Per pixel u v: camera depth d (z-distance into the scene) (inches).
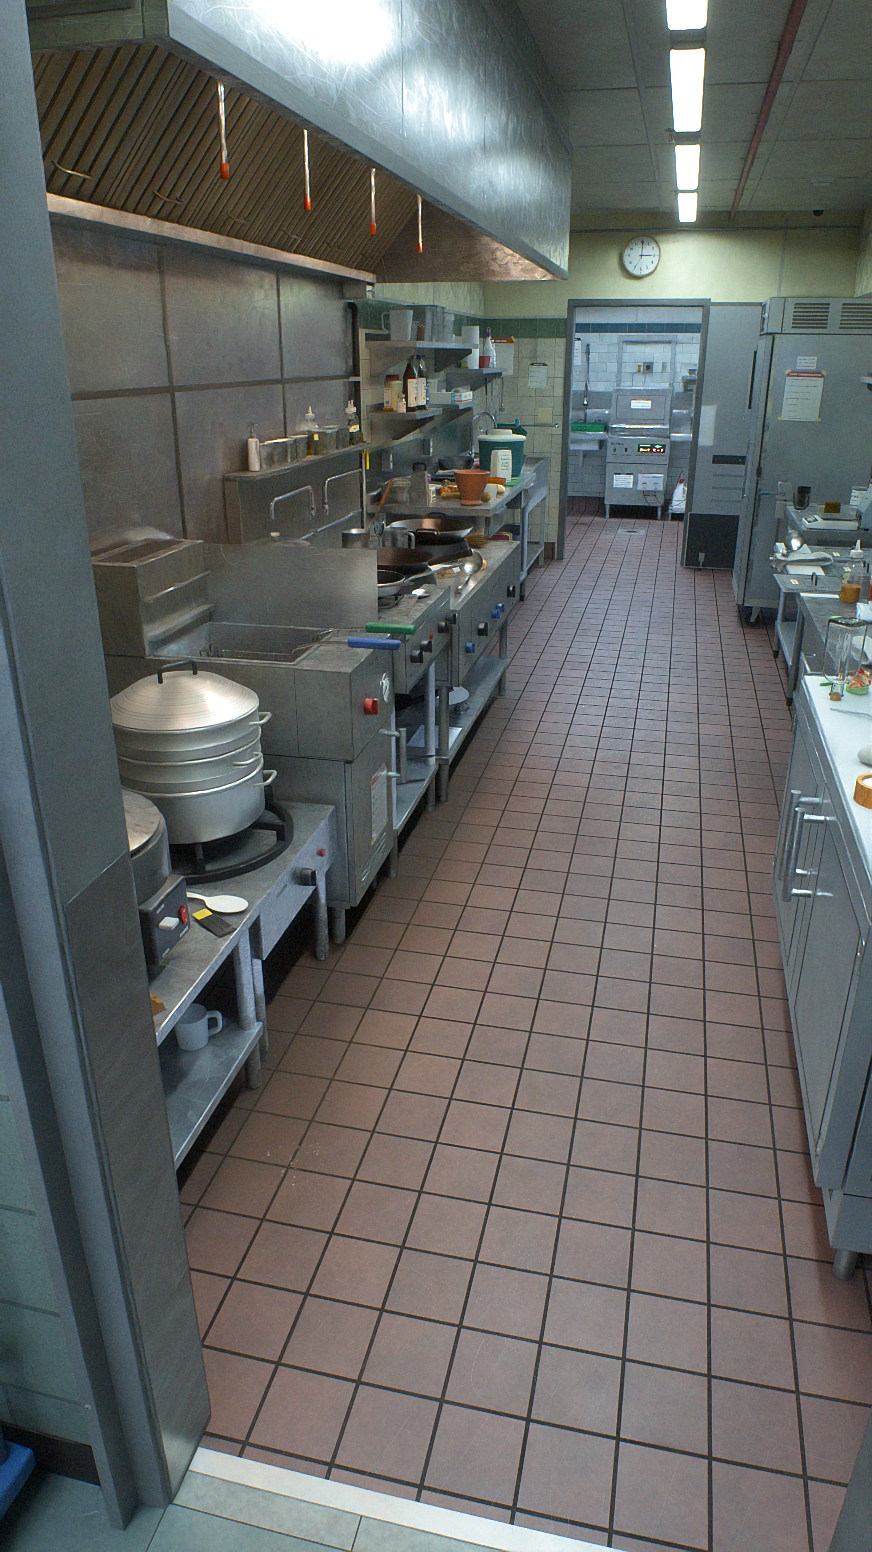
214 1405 66.83
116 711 93.87
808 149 201.59
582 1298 74.72
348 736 108.29
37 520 39.49
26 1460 57.59
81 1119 48.07
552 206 155.89
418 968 115.56
